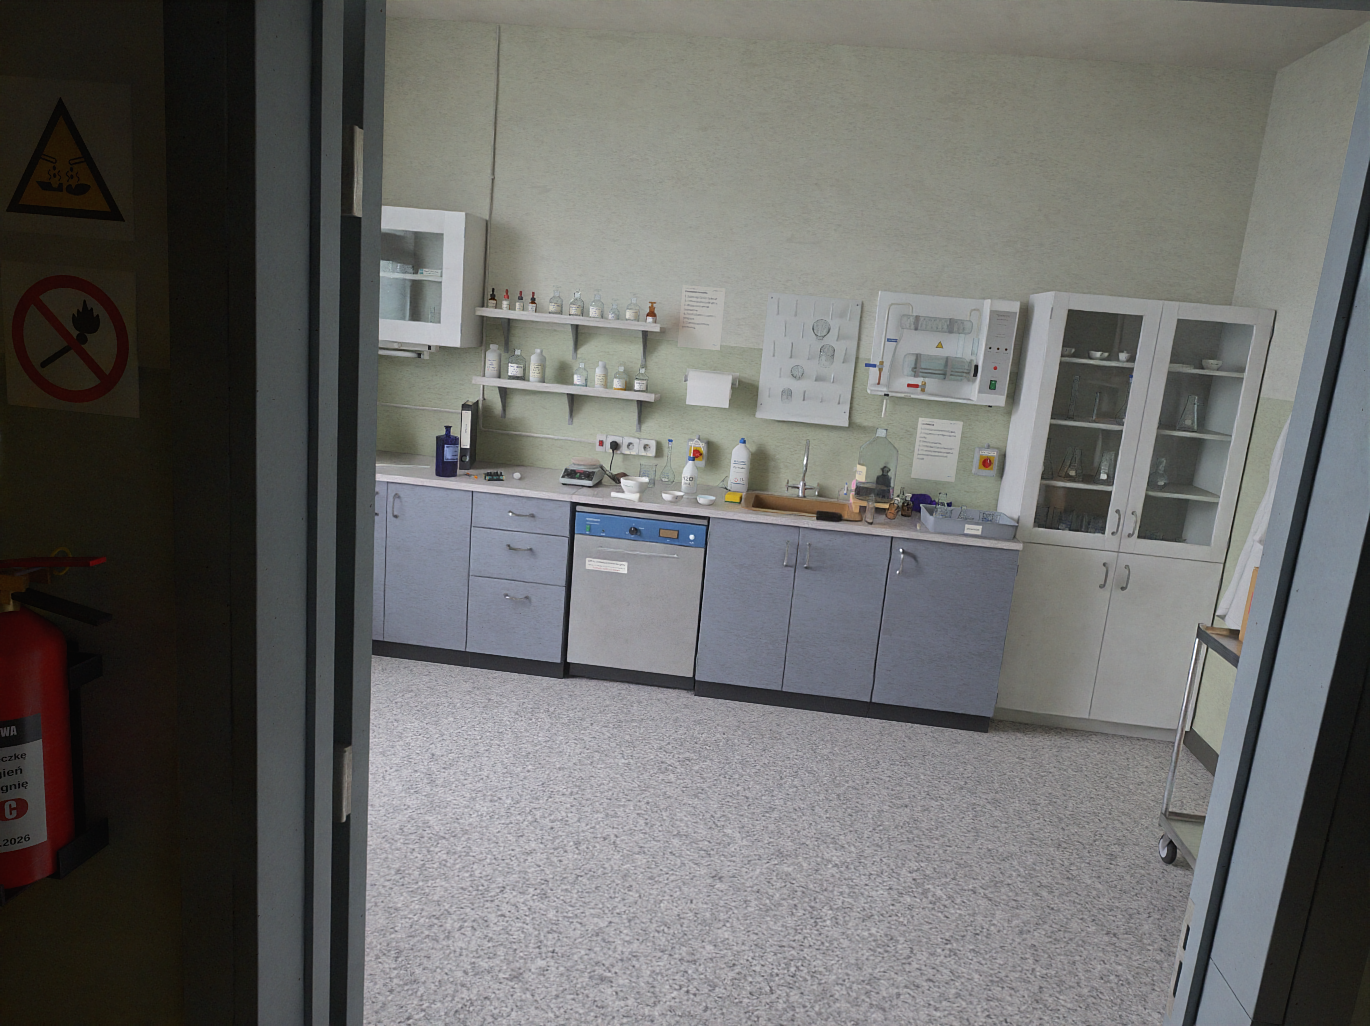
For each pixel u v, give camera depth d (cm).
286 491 103.6
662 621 426.3
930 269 444.2
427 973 241.4
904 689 418.3
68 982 113.5
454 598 434.1
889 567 409.0
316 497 108.3
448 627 437.1
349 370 117.2
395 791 328.6
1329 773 90.8
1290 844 92.8
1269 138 413.1
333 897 131.8
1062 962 268.6
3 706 94.6
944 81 428.6
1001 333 428.3
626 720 403.2
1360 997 95.8
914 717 426.3
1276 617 98.8
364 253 114.6
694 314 460.1
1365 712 89.3
